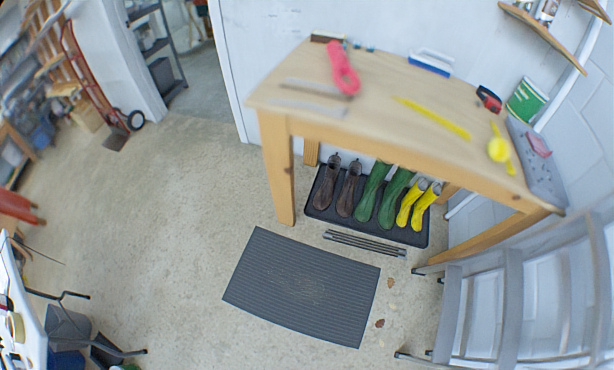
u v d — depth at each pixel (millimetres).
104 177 1205
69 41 690
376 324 875
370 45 620
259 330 840
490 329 521
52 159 1275
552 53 313
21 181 1055
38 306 522
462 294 801
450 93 530
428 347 798
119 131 1401
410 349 800
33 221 725
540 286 377
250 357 765
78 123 1372
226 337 804
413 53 581
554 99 390
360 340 832
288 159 616
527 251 496
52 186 1101
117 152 1340
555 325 244
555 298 293
